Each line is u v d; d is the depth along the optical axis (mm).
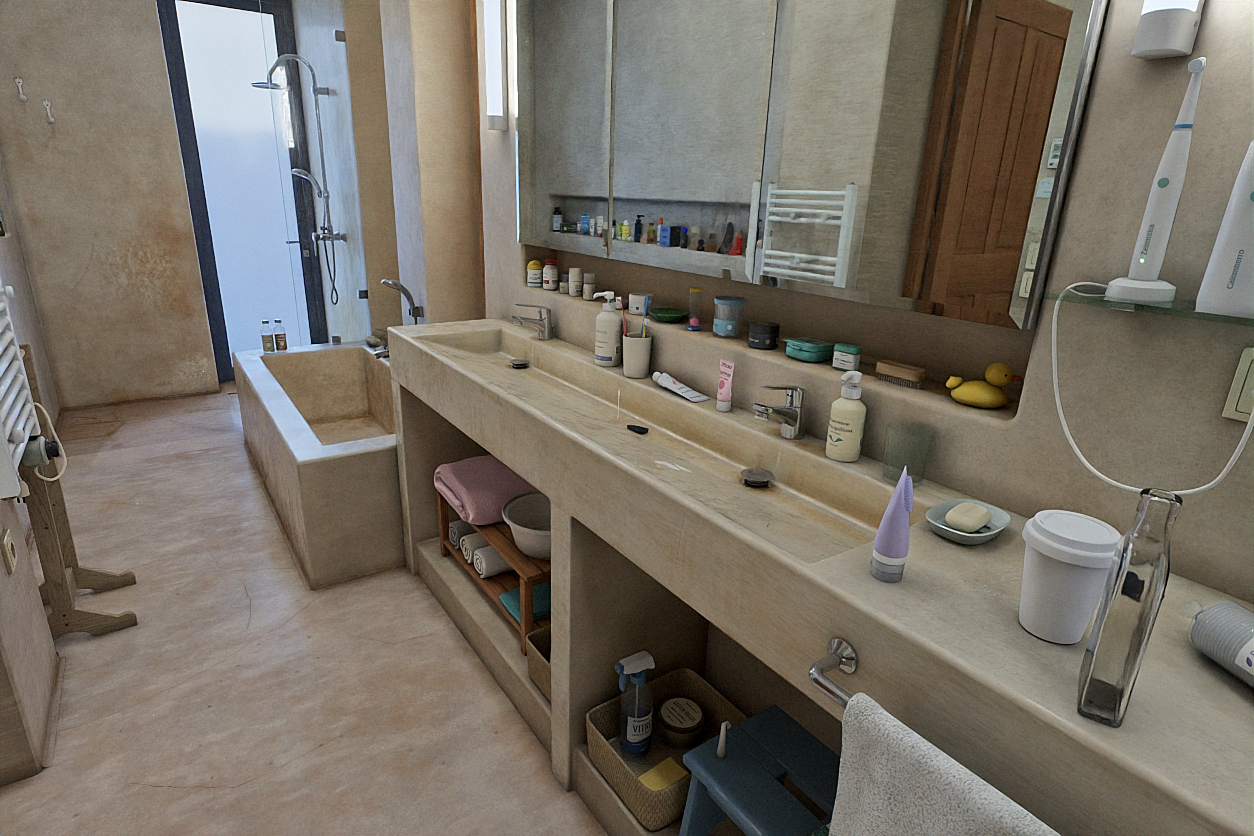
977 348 1155
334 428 3572
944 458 1085
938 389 1161
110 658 1922
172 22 3822
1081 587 676
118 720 1705
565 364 1886
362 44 3344
